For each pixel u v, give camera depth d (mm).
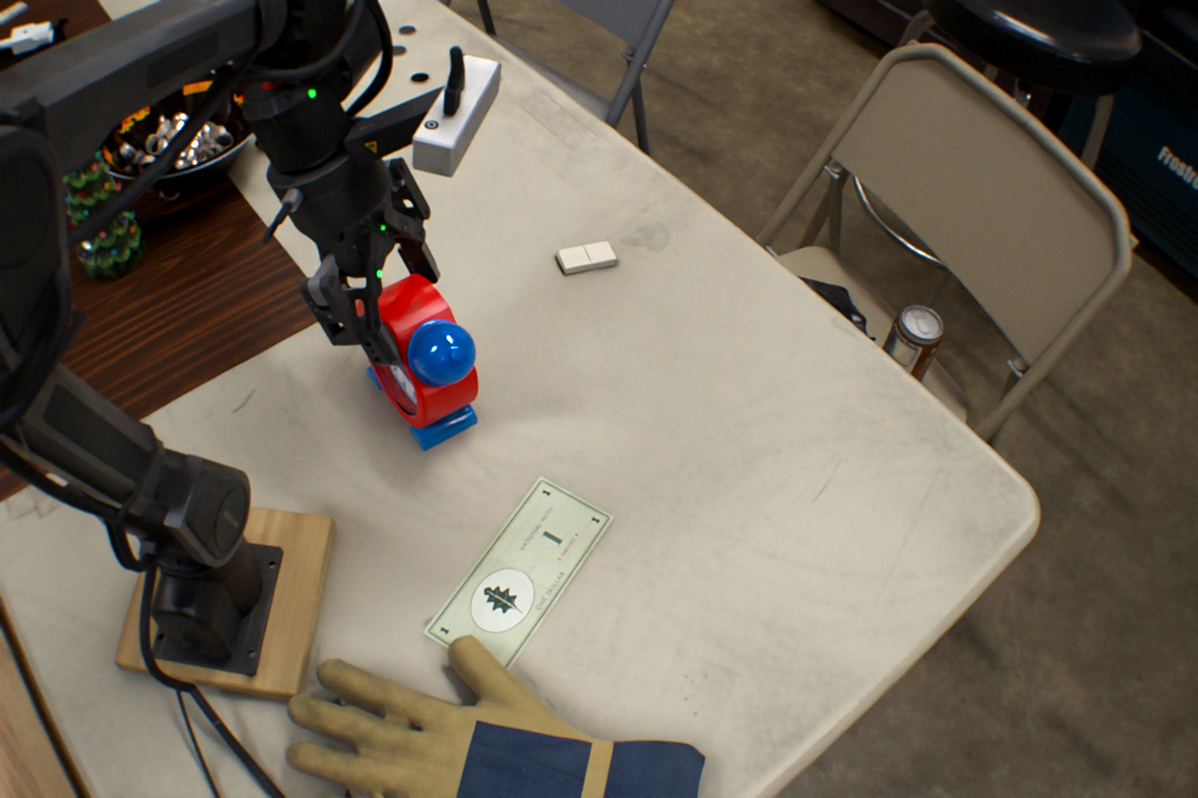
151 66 376
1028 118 1049
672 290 869
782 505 737
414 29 1118
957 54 2282
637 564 698
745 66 2432
